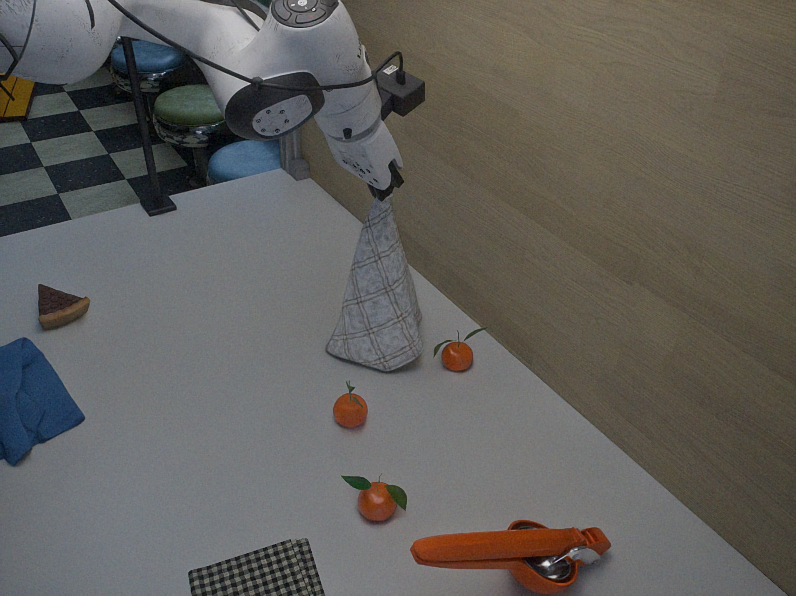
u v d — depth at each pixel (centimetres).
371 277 115.1
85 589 89.7
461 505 101.2
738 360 87.5
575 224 103.5
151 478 103.1
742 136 78.1
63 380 118.0
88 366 120.7
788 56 71.6
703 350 91.4
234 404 114.9
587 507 101.7
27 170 359.0
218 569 91.8
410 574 92.6
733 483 94.1
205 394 116.5
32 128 396.0
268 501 100.6
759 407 87.1
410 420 113.5
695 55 79.8
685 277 90.2
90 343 125.2
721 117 79.5
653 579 93.3
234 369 121.3
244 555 93.5
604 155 95.0
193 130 318.5
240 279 141.3
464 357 120.8
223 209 161.9
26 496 100.2
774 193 77.1
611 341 104.8
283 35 77.8
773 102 74.2
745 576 94.2
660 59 83.6
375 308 116.7
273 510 99.5
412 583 91.6
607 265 100.7
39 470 103.7
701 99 80.8
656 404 101.2
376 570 92.9
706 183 83.6
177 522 97.6
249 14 85.8
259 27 85.0
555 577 91.1
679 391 96.9
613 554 96.0
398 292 116.3
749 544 95.1
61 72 67.4
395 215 146.1
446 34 114.7
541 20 97.0
